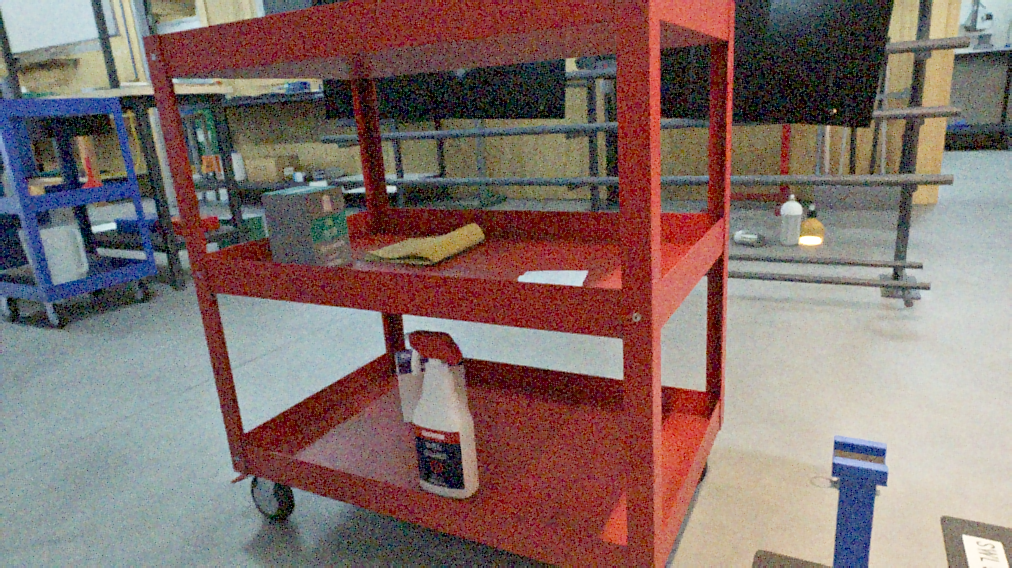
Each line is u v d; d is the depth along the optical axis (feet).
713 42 3.291
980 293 7.130
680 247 3.661
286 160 18.163
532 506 3.220
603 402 4.267
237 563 3.581
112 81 8.869
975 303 6.831
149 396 5.899
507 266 3.499
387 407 4.410
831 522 3.584
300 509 4.036
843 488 2.604
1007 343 5.776
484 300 2.603
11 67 9.955
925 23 6.869
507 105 8.384
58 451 4.988
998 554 3.233
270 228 3.652
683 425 3.903
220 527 3.911
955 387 5.030
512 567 3.404
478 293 2.608
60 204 7.873
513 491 3.355
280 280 3.134
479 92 8.518
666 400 4.056
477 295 2.613
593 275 3.204
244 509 4.076
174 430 5.203
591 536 2.969
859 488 2.575
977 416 4.584
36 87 24.808
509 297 2.543
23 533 3.985
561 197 15.905
